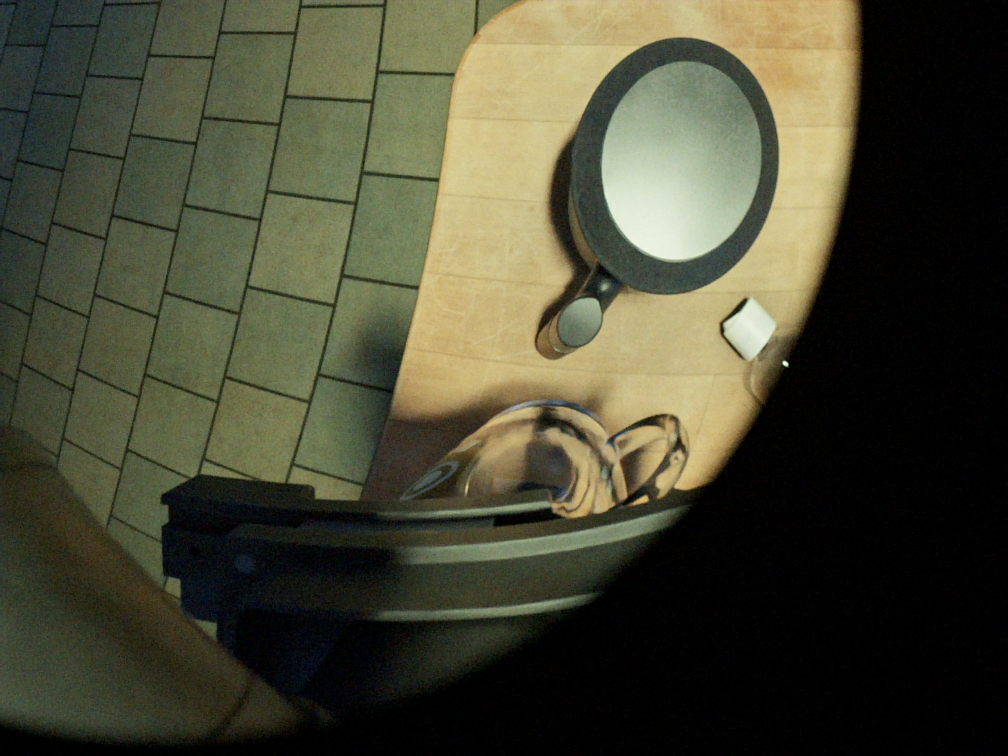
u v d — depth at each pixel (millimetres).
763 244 179
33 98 1859
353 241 1162
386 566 75
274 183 1310
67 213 1629
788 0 199
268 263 1253
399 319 1049
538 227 265
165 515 1148
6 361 1585
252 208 1320
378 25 1284
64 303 1534
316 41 1362
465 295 276
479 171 295
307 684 56
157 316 1365
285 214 1270
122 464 1266
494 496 87
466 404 253
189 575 108
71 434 1376
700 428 165
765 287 170
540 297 251
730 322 169
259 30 1462
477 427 244
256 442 1112
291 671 73
